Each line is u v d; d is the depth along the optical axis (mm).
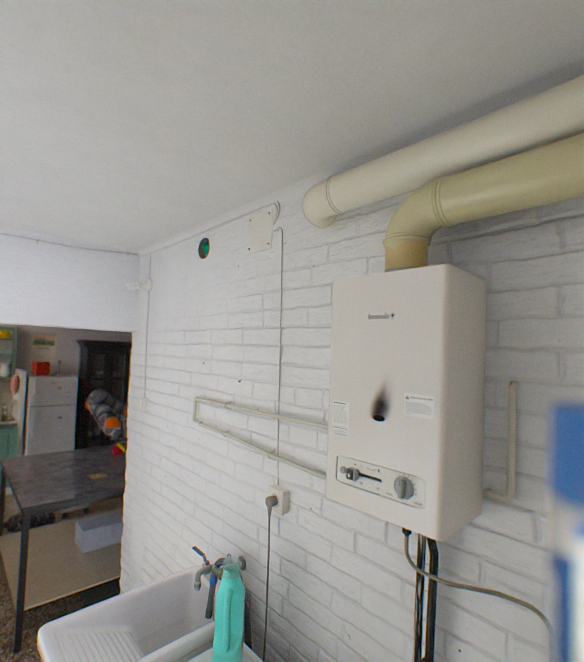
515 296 887
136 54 818
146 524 2286
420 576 959
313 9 695
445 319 788
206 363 1879
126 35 769
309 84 890
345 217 1286
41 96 969
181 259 2134
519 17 693
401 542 1059
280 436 1451
